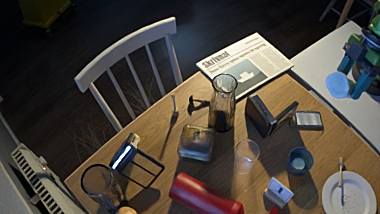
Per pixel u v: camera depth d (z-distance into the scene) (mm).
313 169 960
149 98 1862
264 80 1028
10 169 1089
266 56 1057
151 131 987
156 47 1971
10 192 832
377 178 956
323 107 1018
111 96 1869
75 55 1968
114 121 1163
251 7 2092
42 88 1899
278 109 1011
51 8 1849
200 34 2003
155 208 926
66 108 1852
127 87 1885
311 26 2054
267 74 1035
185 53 1955
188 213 923
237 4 2098
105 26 2039
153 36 1020
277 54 1061
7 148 1319
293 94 1028
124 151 846
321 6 2130
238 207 849
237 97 1008
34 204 1053
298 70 1077
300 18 2074
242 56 1055
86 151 1775
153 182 945
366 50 548
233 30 2017
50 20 1898
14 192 832
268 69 1041
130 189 940
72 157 1766
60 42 2010
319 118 996
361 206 925
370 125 1025
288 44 1992
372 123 1028
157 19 2048
